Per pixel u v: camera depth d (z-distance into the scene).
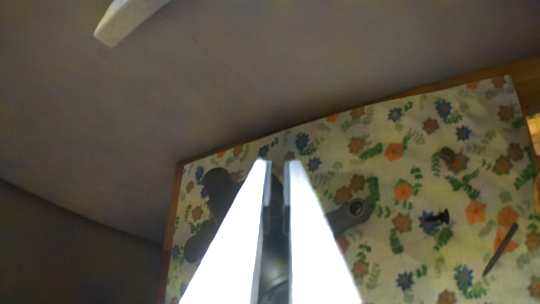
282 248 0.325
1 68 0.341
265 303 0.303
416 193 0.306
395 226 0.306
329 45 0.315
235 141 0.497
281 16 0.287
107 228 1.074
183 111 0.434
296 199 0.104
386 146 0.348
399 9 0.263
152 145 0.524
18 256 0.761
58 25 0.288
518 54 0.275
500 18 0.242
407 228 0.298
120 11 0.224
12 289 0.709
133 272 1.116
